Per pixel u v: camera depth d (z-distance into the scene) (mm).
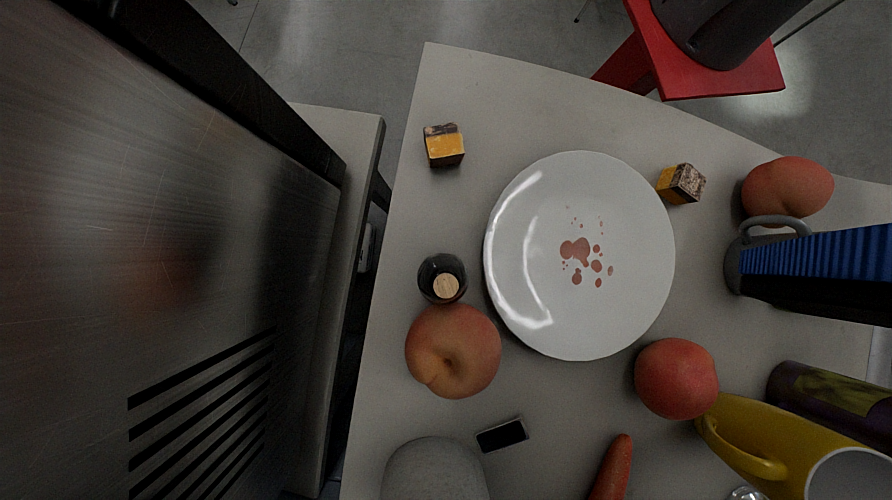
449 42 1173
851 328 255
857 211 257
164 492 97
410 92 1168
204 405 126
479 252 251
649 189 234
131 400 83
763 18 259
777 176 199
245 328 158
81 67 54
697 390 178
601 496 224
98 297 70
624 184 239
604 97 254
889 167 1196
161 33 71
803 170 184
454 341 176
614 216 248
